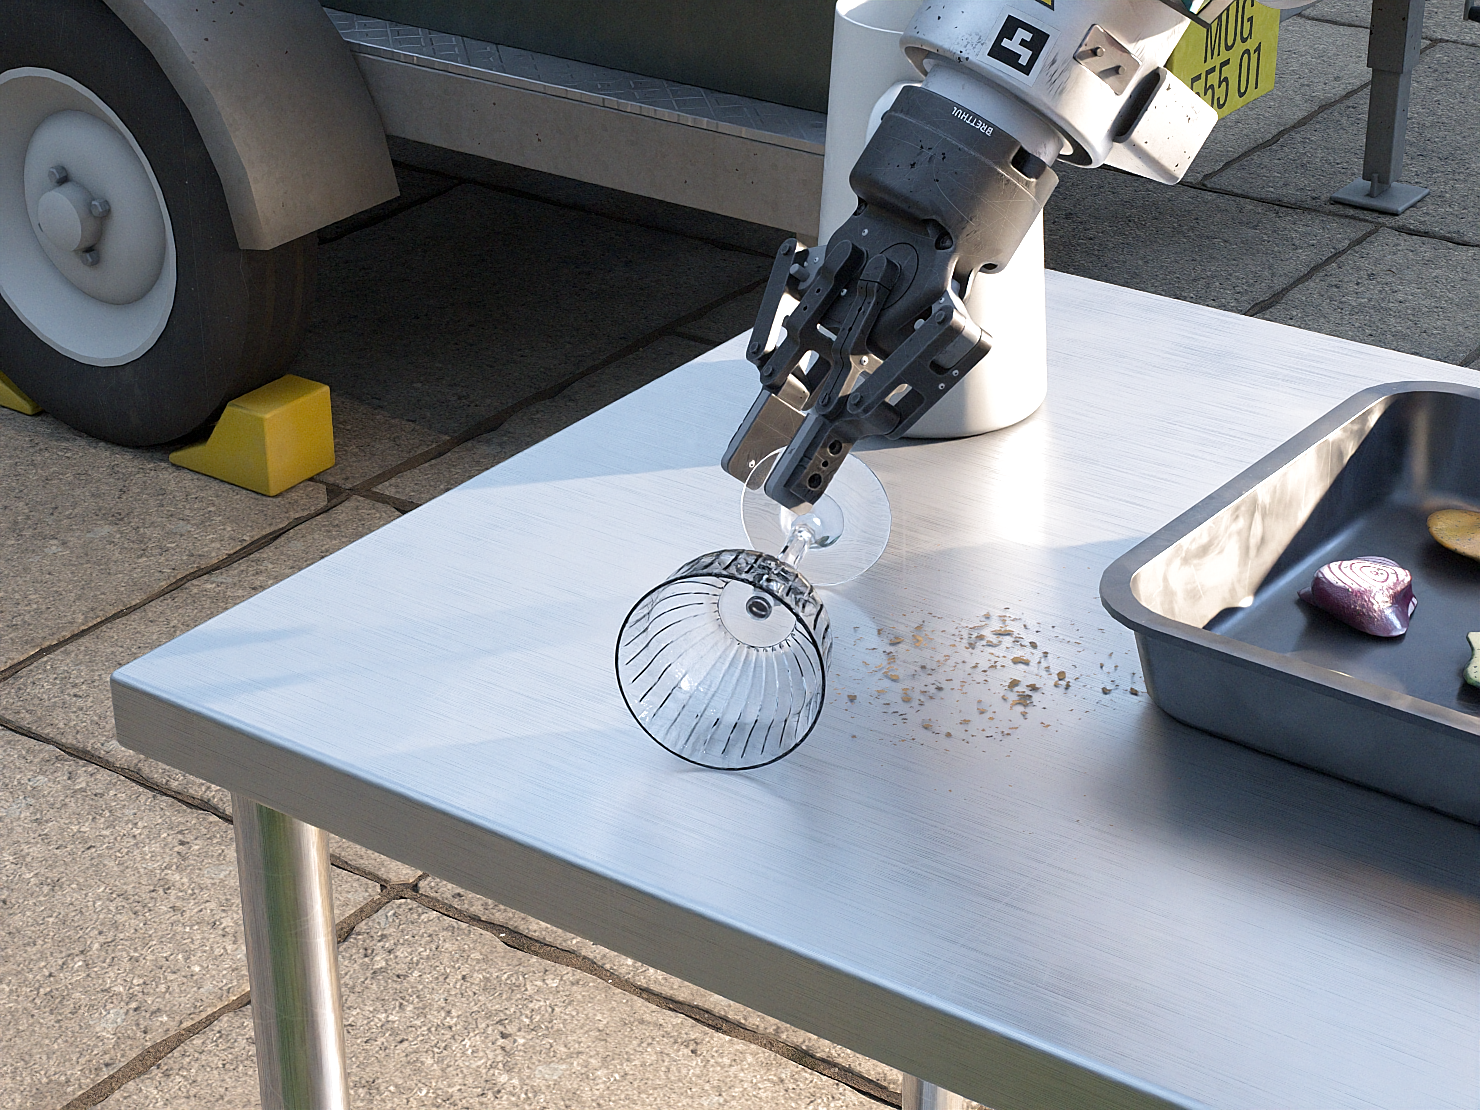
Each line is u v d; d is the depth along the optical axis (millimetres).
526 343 3746
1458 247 4038
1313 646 1154
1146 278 3939
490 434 3492
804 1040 2393
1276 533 1193
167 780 2773
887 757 1081
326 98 3180
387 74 3214
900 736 1095
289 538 3239
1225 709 1077
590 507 1276
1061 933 977
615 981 2474
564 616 1184
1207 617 1156
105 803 2734
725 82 3039
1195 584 1145
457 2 3221
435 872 1069
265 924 1182
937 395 1147
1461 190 4251
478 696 1125
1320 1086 900
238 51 3115
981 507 1274
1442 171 4327
